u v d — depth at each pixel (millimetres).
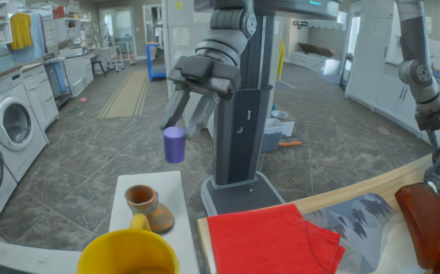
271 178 1533
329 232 242
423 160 366
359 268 179
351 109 2777
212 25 321
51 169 1594
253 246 232
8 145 1284
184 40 2519
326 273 179
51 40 3200
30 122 1642
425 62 266
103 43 6465
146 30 5969
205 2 501
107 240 184
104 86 3965
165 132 291
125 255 209
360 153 1760
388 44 2160
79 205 1256
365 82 2752
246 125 956
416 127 1941
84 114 2696
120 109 2818
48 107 2285
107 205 1280
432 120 289
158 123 2416
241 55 776
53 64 2694
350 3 3852
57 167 1626
